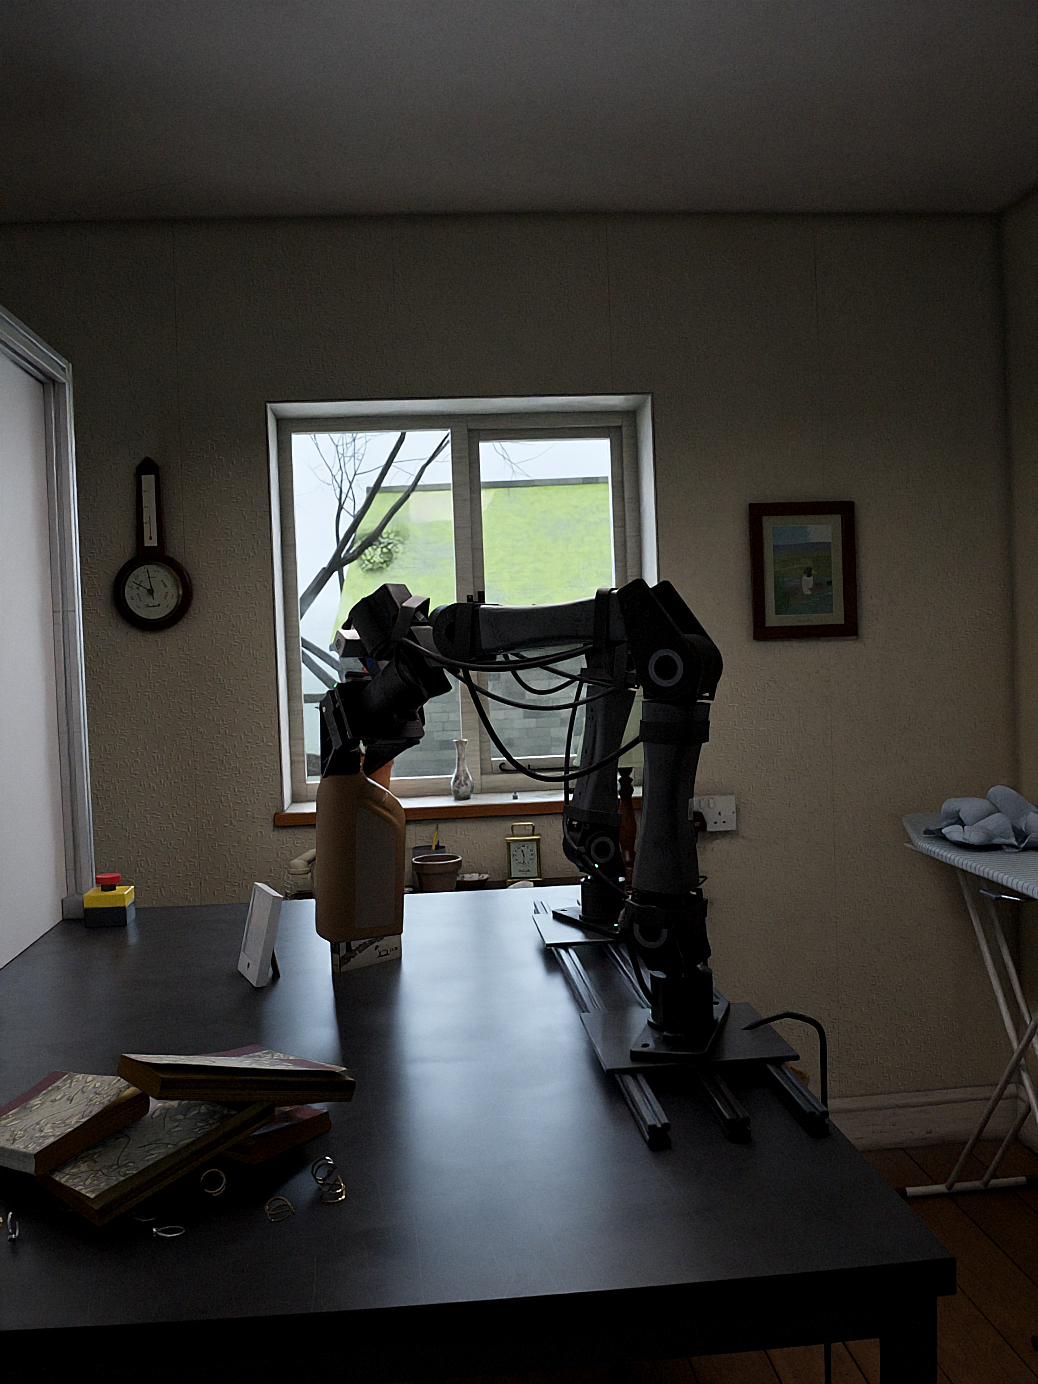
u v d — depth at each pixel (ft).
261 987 5.454
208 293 10.135
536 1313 2.762
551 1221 3.131
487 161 9.152
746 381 10.520
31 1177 3.485
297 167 9.111
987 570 10.745
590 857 5.879
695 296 10.462
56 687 7.084
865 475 10.630
